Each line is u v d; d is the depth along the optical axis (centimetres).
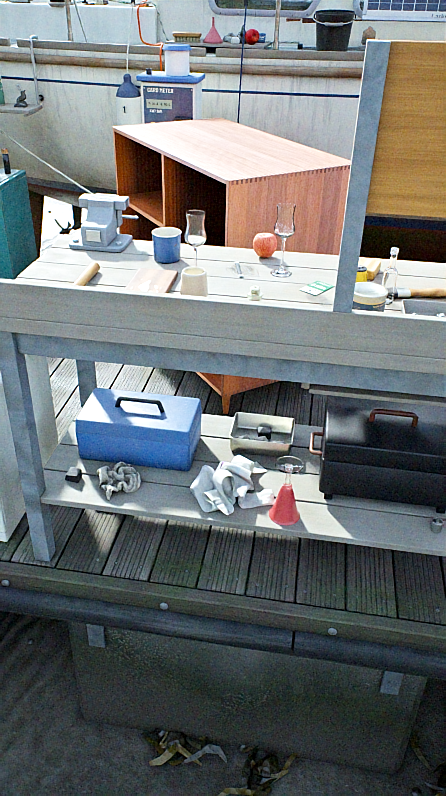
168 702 245.0
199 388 291.9
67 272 180.1
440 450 178.0
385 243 434.4
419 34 373.2
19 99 382.8
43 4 395.7
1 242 360.1
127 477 195.6
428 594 196.3
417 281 179.9
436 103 118.7
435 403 158.0
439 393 151.9
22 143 429.6
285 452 206.4
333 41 349.6
